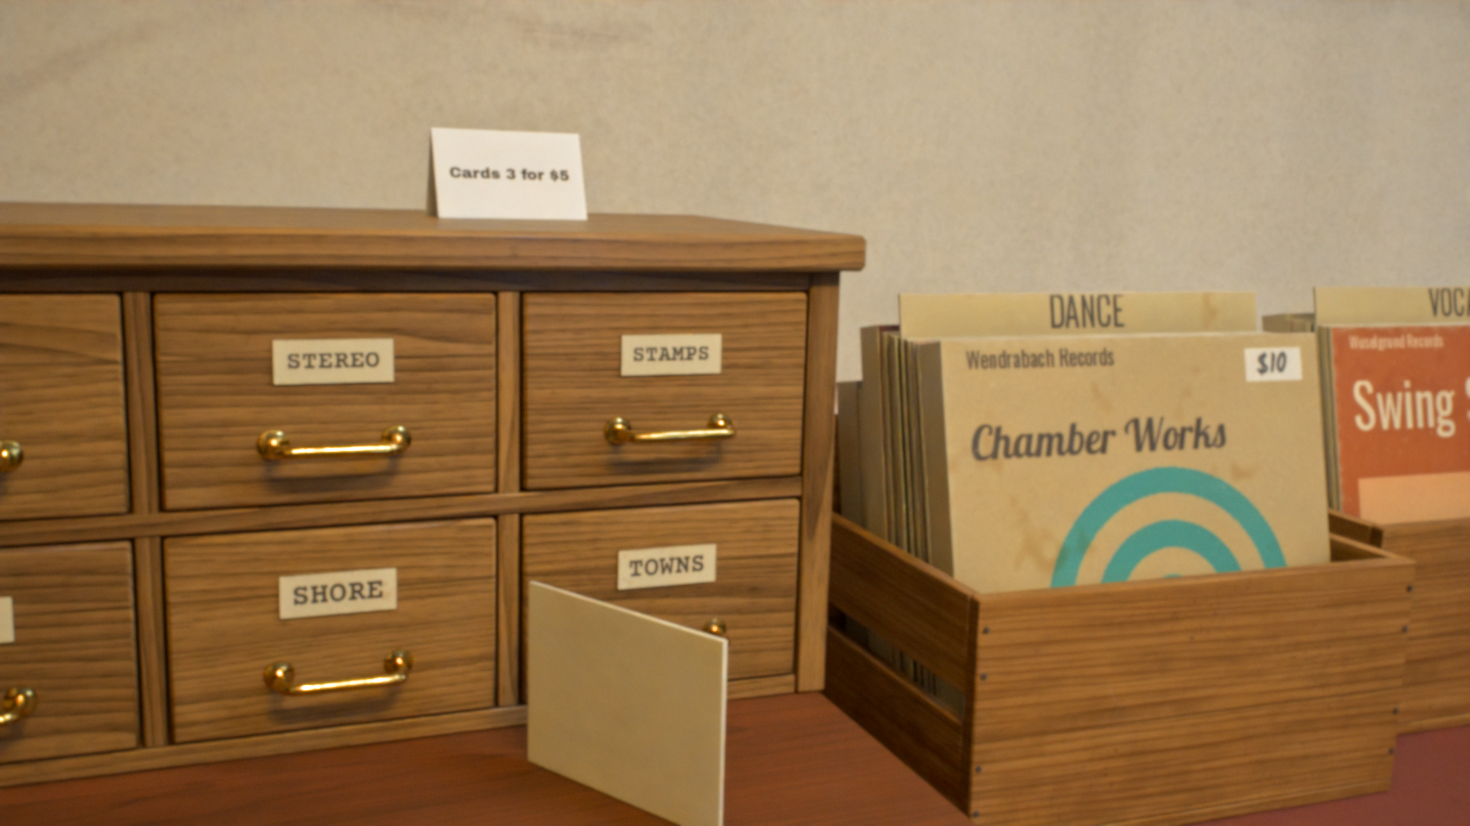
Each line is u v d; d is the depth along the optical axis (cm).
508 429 82.1
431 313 79.0
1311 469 106.4
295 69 105.4
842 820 74.4
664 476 85.8
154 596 76.6
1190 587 94.4
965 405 96.1
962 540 95.5
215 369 75.4
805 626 91.1
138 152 102.5
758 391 87.1
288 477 77.7
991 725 90.4
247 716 79.2
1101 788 94.5
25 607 74.1
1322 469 106.8
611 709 75.6
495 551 82.9
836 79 121.1
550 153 96.6
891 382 102.7
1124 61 131.1
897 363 101.2
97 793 75.2
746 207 120.1
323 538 79.0
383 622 81.1
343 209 101.3
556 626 77.6
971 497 95.9
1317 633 99.1
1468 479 122.1
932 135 125.3
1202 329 110.5
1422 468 120.3
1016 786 92.0
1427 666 114.8
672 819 73.5
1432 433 120.8
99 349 73.2
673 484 86.4
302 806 74.3
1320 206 142.2
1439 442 121.1
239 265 73.6
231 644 78.2
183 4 101.9
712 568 87.8
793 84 119.7
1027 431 97.8
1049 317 105.5
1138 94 132.3
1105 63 130.4
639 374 83.8
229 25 103.2
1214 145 136.3
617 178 115.6
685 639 71.5
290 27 104.7
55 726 75.6
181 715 77.9
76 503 74.1
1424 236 147.8
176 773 77.9
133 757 77.6
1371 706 102.2
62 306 72.3
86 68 100.4
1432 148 146.2
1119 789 95.1
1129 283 135.6
